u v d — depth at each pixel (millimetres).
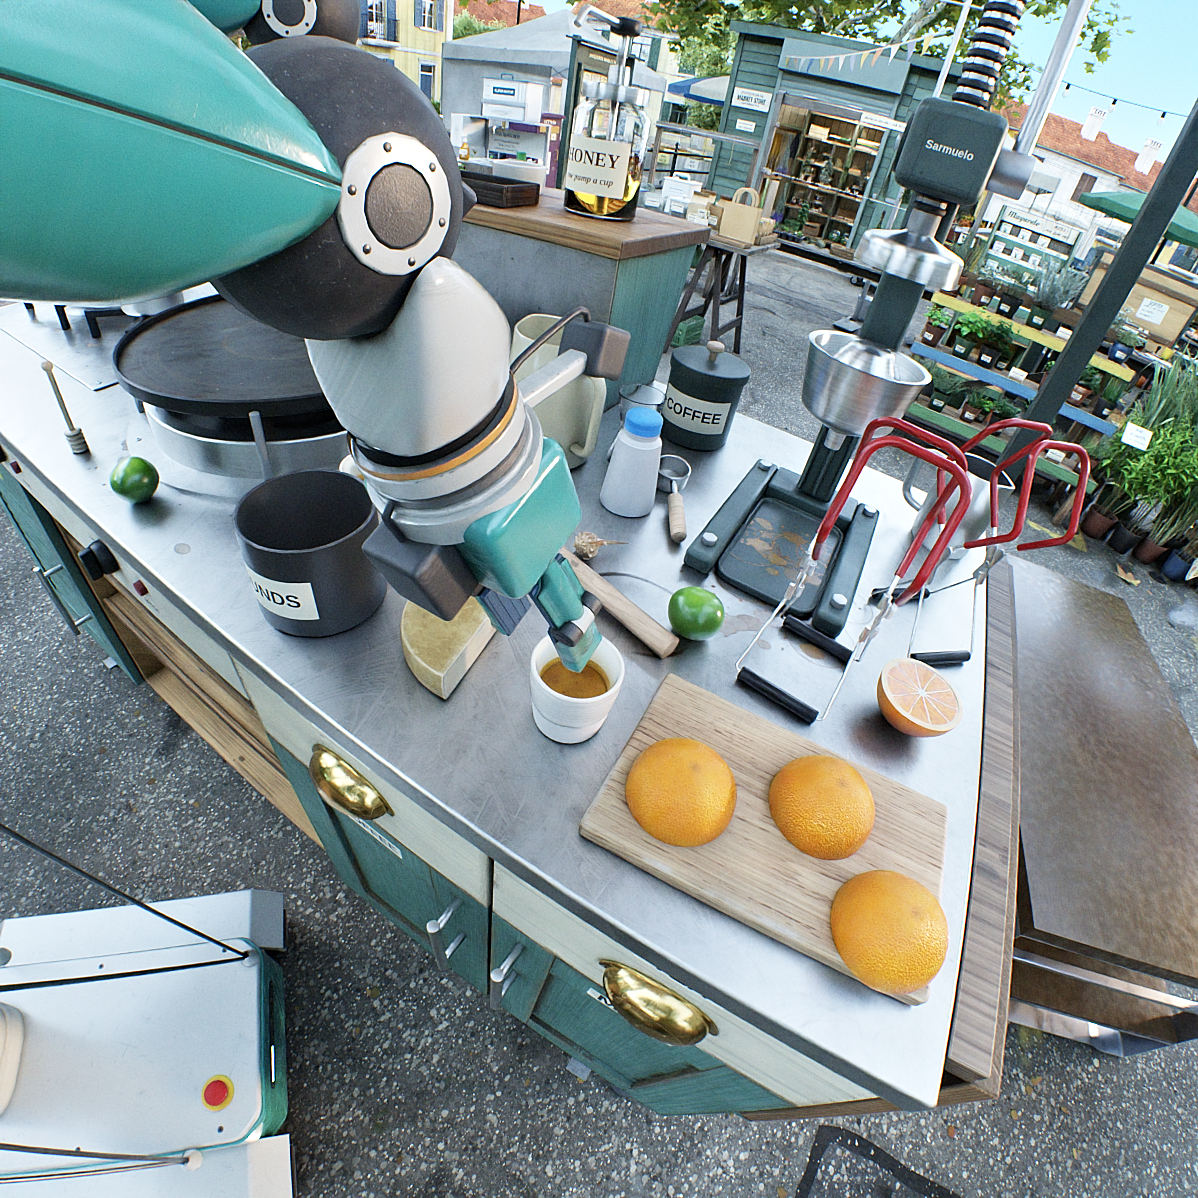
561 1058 945
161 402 504
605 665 413
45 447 583
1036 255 3572
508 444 188
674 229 729
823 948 308
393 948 1045
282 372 573
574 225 645
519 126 4849
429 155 115
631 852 342
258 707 544
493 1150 822
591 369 248
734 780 365
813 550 398
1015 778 461
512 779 385
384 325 146
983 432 429
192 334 626
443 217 126
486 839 353
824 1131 885
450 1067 908
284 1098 760
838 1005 299
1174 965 746
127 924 852
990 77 328
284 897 1077
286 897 1077
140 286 95
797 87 6383
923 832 371
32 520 872
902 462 3008
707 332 4141
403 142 109
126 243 85
